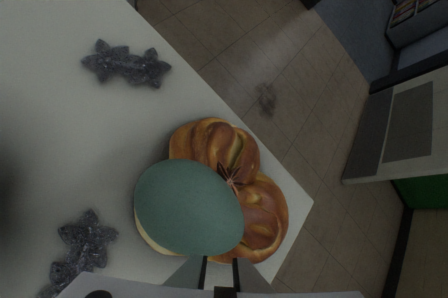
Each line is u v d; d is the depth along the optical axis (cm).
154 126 22.3
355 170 145.7
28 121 16.7
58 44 18.8
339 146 158.4
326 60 173.9
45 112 17.5
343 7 219.6
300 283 119.2
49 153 17.1
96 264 16.8
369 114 175.6
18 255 14.7
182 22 114.8
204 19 122.3
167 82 23.8
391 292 152.8
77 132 18.6
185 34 114.2
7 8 17.2
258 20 144.0
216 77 118.2
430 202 170.8
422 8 237.5
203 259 10.2
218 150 20.8
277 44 147.7
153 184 12.4
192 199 12.2
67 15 19.6
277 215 21.3
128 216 19.5
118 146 20.2
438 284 135.5
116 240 18.5
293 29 161.1
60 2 19.4
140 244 19.5
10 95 16.2
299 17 169.5
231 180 19.3
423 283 141.8
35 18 18.1
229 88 120.9
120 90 21.2
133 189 20.2
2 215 14.7
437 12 217.4
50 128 17.5
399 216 190.1
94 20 20.9
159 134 22.4
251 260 20.3
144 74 22.7
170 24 111.0
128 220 19.4
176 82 24.3
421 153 111.0
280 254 26.5
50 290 14.8
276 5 158.2
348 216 149.8
